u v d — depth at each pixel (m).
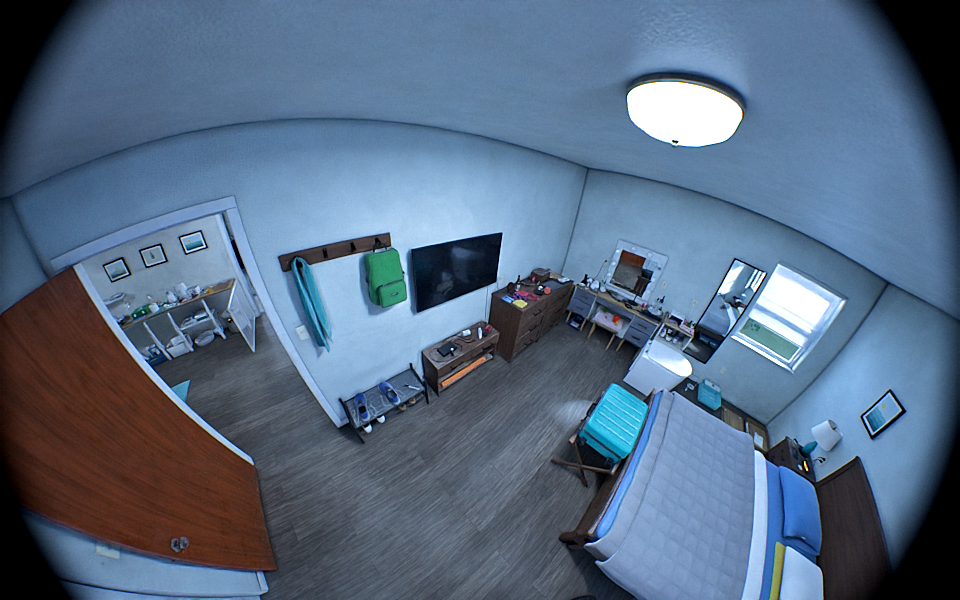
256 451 1.428
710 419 1.387
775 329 1.586
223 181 0.667
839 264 0.847
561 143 1.390
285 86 0.410
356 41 0.283
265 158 0.758
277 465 1.392
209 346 2.297
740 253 1.751
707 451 1.166
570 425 2.060
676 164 1.043
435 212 1.588
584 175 2.877
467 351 2.229
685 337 2.452
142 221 0.446
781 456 0.973
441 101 0.729
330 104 0.656
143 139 0.305
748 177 0.647
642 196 2.451
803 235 1.128
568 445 1.876
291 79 0.380
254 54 0.223
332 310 1.371
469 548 1.150
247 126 0.632
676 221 2.237
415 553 1.086
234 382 1.957
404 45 0.322
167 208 0.519
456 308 2.271
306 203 0.995
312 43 0.254
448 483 1.557
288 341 1.217
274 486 1.240
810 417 1.018
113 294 1.183
